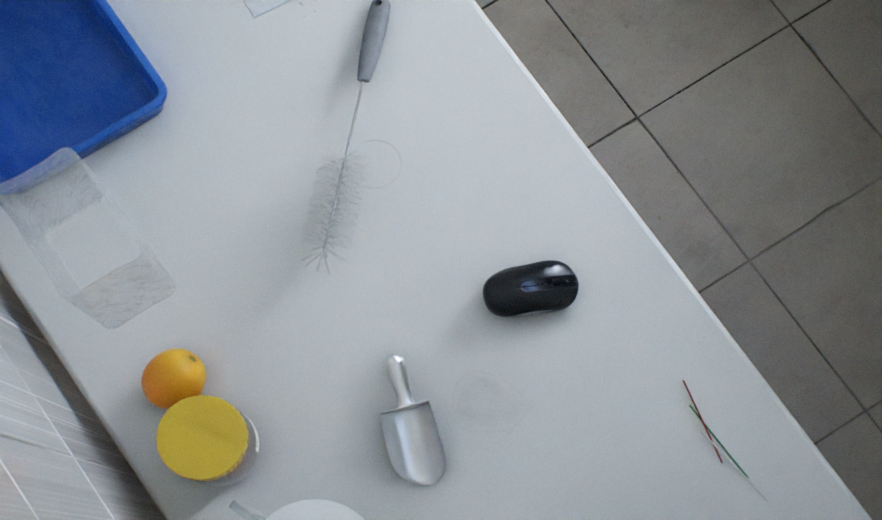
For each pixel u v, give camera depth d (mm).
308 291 1685
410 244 1695
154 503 1776
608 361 1665
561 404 1655
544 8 2539
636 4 2539
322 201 1648
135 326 1678
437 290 1684
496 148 1719
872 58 2515
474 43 1746
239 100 1734
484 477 1639
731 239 2452
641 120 2495
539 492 1635
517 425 1651
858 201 2462
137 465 1645
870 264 2440
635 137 2489
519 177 1711
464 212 1703
